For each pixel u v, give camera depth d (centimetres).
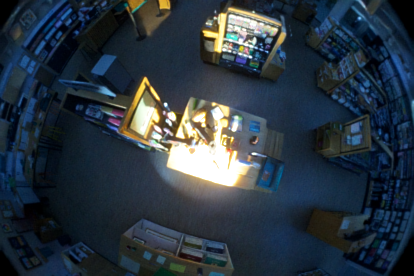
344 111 274.9
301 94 280.2
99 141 258.4
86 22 222.2
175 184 243.5
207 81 282.9
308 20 327.1
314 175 243.4
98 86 97.2
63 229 207.9
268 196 237.9
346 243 99.6
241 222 228.8
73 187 236.1
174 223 228.8
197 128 143.9
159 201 236.9
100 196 235.3
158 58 297.4
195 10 342.7
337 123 191.2
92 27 230.0
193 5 351.2
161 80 284.3
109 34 307.7
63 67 304.8
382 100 155.2
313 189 237.3
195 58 295.8
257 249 215.2
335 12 206.8
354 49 212.8
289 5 384.5
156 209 233.8
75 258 142.2
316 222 200.2
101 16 237.3
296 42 319.5
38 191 224.2
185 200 237.9
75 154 252.0
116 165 249.0
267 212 231.5
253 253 213.5
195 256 160.4
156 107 184.1
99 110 148.9
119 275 166.1
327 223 169.2
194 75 286.0
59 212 218.4
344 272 139.9
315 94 281.7
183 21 328.4
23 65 132.3
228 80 283.6
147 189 241.0
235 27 195.6
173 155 179.0
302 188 238.8
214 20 210.2
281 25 155.9
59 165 245.3
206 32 204.4
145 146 208.6
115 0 259.4
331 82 238.6
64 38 240.5
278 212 230.7
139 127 151.8
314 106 274.8
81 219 220.7
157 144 174.6
